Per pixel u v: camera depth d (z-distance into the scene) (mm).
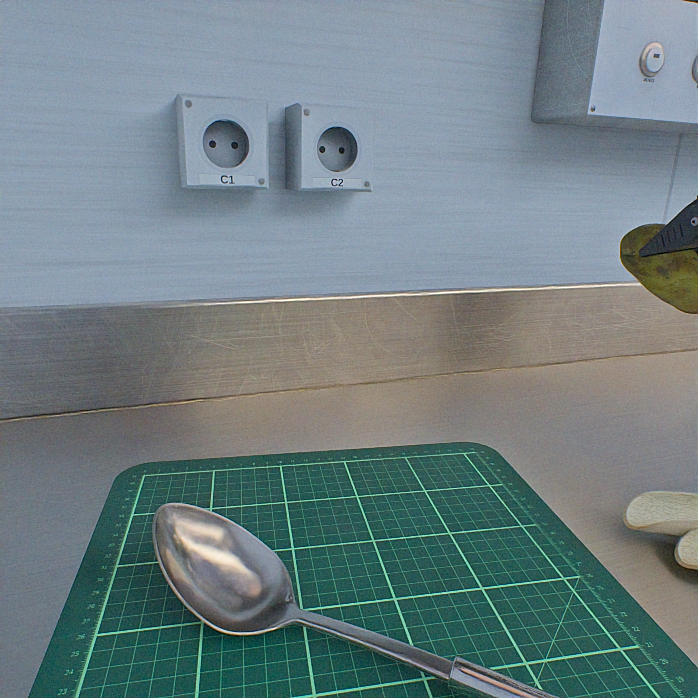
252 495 387
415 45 550
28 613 283
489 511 378
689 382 647
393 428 504
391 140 570
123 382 518
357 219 583
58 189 482
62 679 244
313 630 275
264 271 566
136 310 503
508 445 479
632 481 428
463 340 635
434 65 562
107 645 262
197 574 286
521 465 446
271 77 514
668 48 547
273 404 547
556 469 442
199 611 263
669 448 483
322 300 562
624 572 328
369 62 540
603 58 526
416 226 609
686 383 643
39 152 469
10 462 425
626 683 252
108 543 333
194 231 531
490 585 309
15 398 490
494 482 414
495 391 599
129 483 397
